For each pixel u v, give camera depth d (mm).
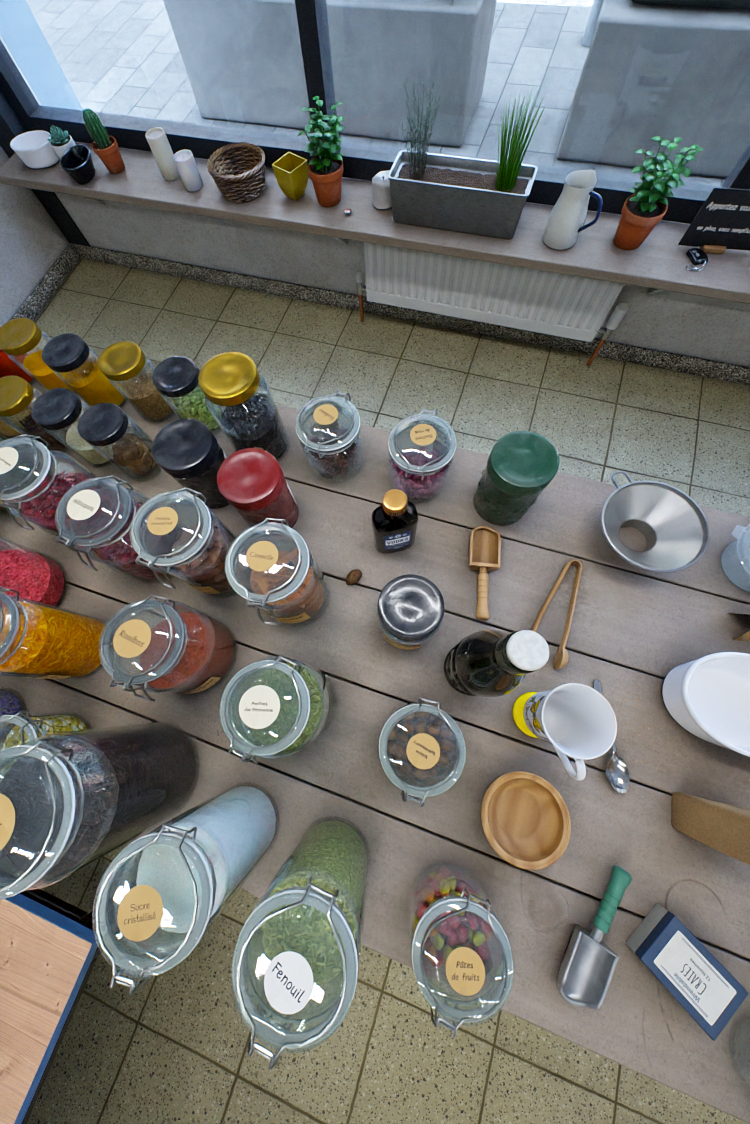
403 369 1681
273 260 1715
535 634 314
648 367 1600
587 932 449
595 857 480
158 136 1364
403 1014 1029
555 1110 955
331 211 1347
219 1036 1041
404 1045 1010
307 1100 991
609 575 585
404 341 1728
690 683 526
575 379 1606
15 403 615
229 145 1366
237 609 607
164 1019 1059
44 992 434
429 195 1199
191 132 1443
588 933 448
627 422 1528
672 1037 426
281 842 507
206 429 565
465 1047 1001
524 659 308
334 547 628
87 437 585
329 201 1335
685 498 553
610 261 1191
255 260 1743
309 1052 1019
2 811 319
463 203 1191
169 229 1739
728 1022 426
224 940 1104
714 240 1152
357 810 512
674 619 559
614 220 1243
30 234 1816
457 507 636
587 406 1562
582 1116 949
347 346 1741
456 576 600
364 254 1471
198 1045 1038
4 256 1750
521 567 598
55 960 443
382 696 554
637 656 547
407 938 468
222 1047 1033
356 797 517
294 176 1301
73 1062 1044
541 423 1553
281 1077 1007
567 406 1569
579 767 405
